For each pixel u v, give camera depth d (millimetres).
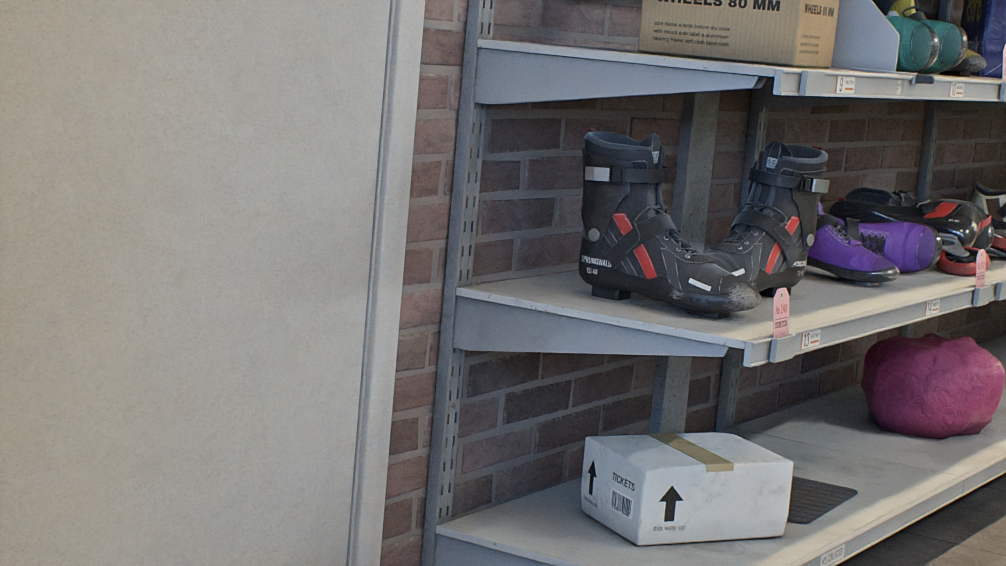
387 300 2504
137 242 2087
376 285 2490
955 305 3093
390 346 2526
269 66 2237
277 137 2272
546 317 2557
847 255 3049
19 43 1891
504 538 2646
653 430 3292
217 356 2239
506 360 2827
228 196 2210
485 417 2804
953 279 3248
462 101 2597
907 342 3631
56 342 2003
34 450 2000
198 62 2127
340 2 2337
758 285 2714
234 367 2270
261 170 2255
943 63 3183
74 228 1999
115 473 2116
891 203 3581
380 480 2556
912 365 3575
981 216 3482
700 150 3243
